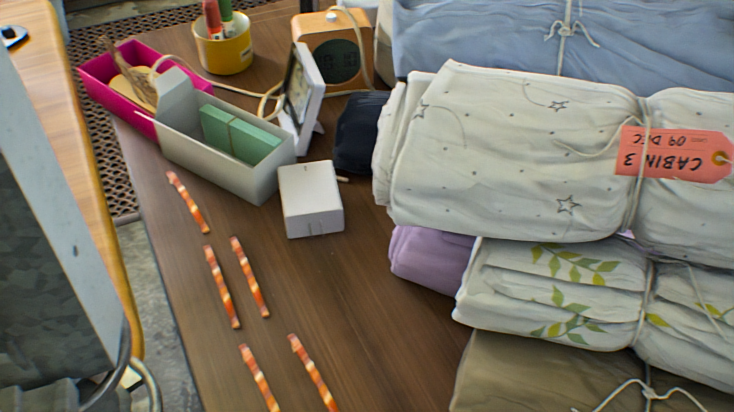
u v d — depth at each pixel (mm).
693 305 508
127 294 673
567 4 630
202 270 727
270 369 644
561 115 507
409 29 664
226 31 965
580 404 531
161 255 742
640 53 618
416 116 527
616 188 497
